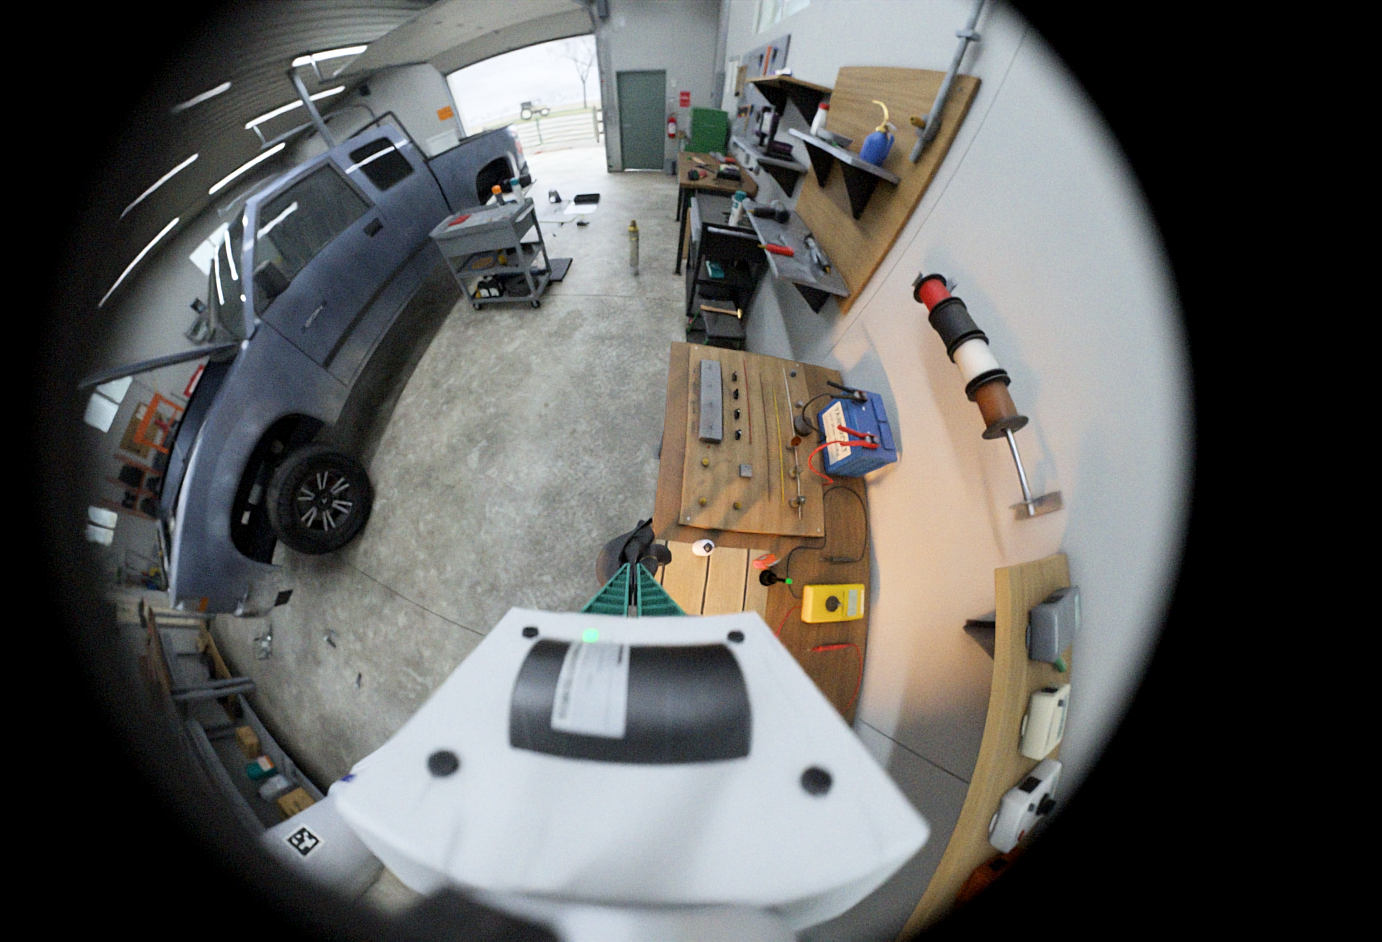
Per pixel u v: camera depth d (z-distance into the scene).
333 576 1.397
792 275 0.702
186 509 0.403
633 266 2.343
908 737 0.185
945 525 0.315
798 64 0.523
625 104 3.030
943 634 0.237
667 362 1.929
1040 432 0.134
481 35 1.555
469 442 1.786
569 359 2.014
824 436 0.617
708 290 1.987
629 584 0.139
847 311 0.712
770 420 0.684
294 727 0.760
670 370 0.807
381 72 1.814
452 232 1.577
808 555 0.547
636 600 0.137
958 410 0.314
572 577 1.378
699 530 0.608
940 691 0.183
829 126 0.525
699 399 0.723
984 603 0.179
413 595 1.353
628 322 2.136
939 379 0.364
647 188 3.643
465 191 1.911
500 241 1.663
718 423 0.666
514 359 2.070
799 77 0.568
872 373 0.605
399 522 1.567
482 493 1.621
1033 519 0.131
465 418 1.874
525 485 1.624
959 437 0.309
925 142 0.206
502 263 1.955
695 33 1.627
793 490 0.598
